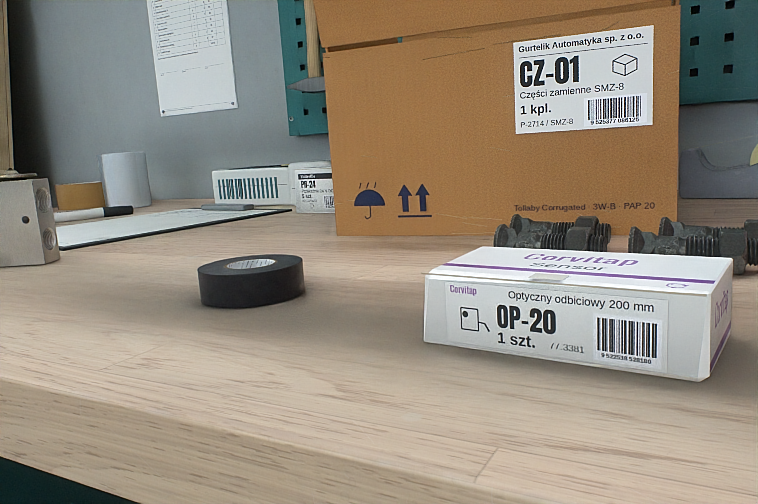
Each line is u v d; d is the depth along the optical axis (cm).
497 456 16.8
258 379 23.7
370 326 29.5
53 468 25.3
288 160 115.6
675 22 45.9
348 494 17.8
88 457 23.9
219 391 22.8
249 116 118.2
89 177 144.6
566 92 49.8
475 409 19.8
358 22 54.9
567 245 38.9
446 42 52.9
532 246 40.6
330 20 55.8
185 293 39.4
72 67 140.5
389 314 31.4
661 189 48.4
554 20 68.4
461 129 53.8
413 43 54.0
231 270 35.6
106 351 28.5
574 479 15.5
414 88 54.7
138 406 22.0
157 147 131.8
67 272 50.0
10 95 139.1
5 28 137.7
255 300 34.7
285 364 25.2
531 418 18.9
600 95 48.8
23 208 53.7
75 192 117.7
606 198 50.1
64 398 24.0
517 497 15.1
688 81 79.2
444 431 18.5
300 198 84.0
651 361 21.3
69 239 68.7
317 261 47.5
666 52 46.5
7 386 25.9
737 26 75.6
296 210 84.9
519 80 51.0
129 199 111.8
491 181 53.6
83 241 66.2
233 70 117.7
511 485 15.4
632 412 18.9
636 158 48.7
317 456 18.1
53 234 56.3
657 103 47.4
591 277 22.9
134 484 22.8
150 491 22.4
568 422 18.5
